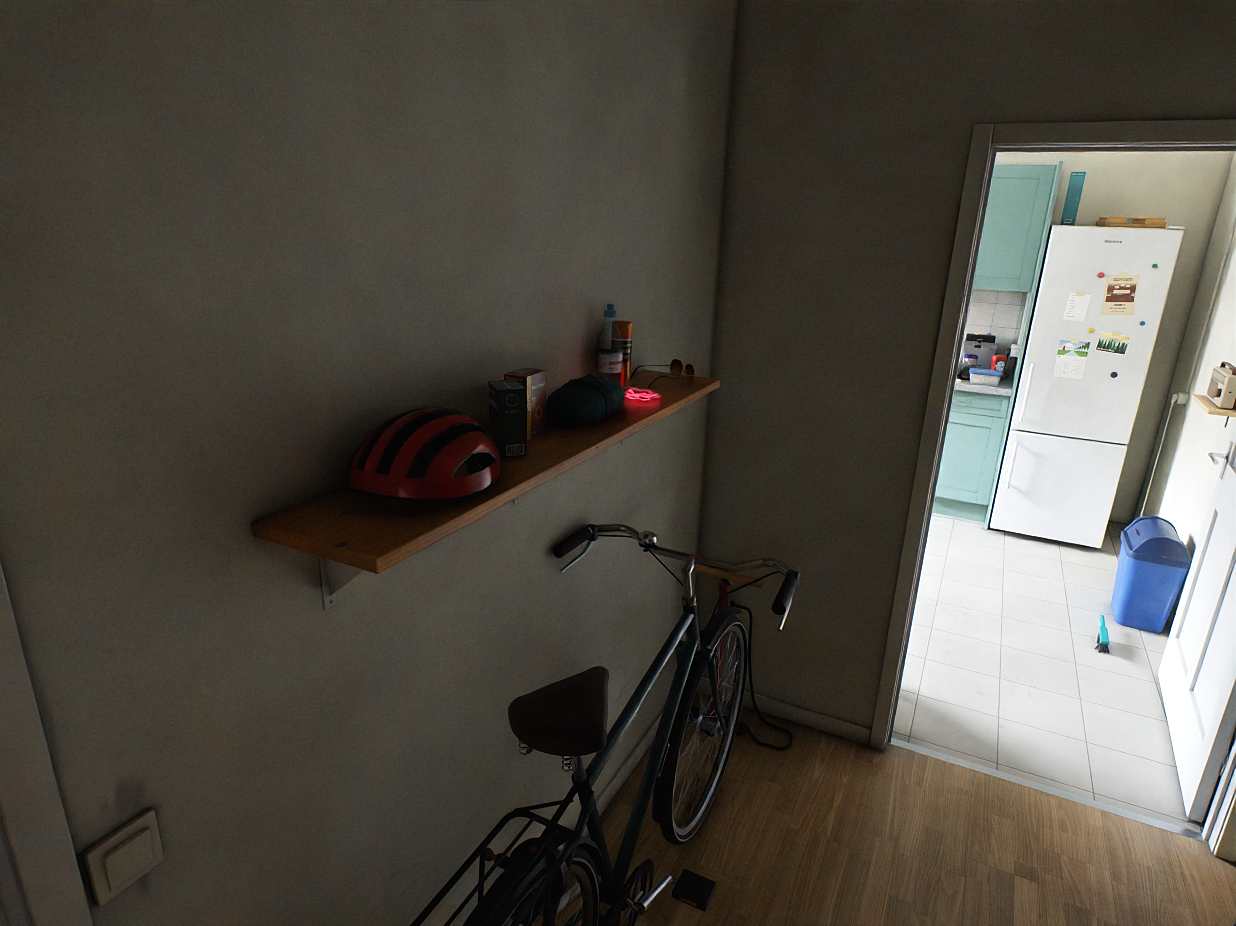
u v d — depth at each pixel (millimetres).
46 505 804
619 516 2168
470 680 1610
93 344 819
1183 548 3447
